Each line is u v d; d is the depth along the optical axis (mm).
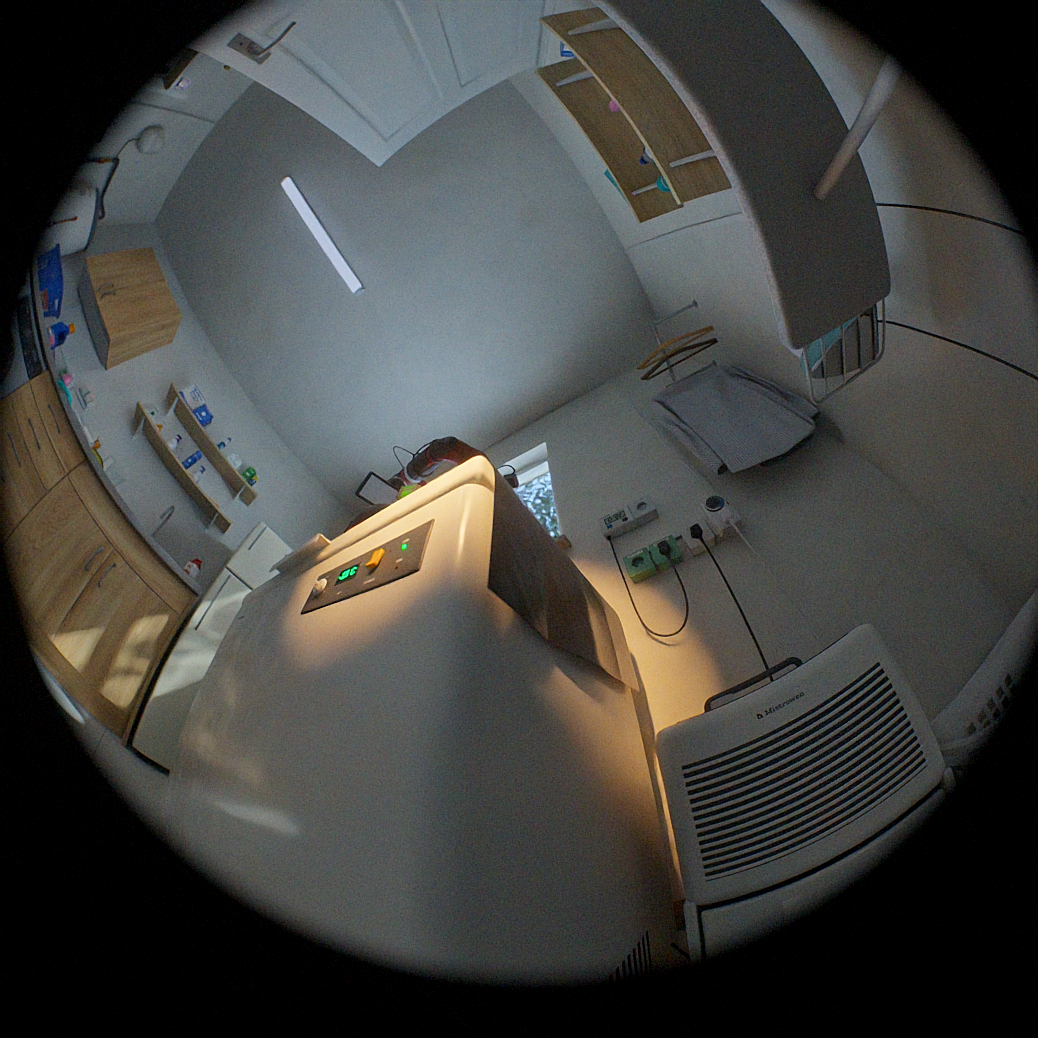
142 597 468
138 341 824
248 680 255
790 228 246
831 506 612
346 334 1810
